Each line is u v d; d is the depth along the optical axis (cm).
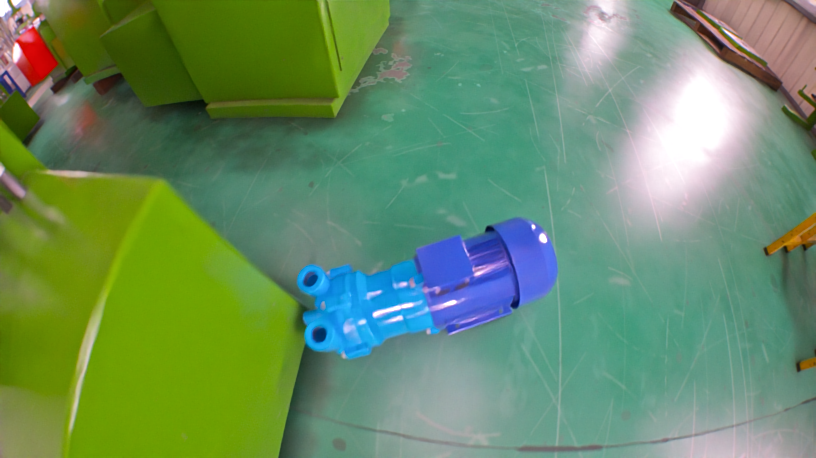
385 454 49.8
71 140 114.0
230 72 84.1
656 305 62.0
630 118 97.6
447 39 124.3
